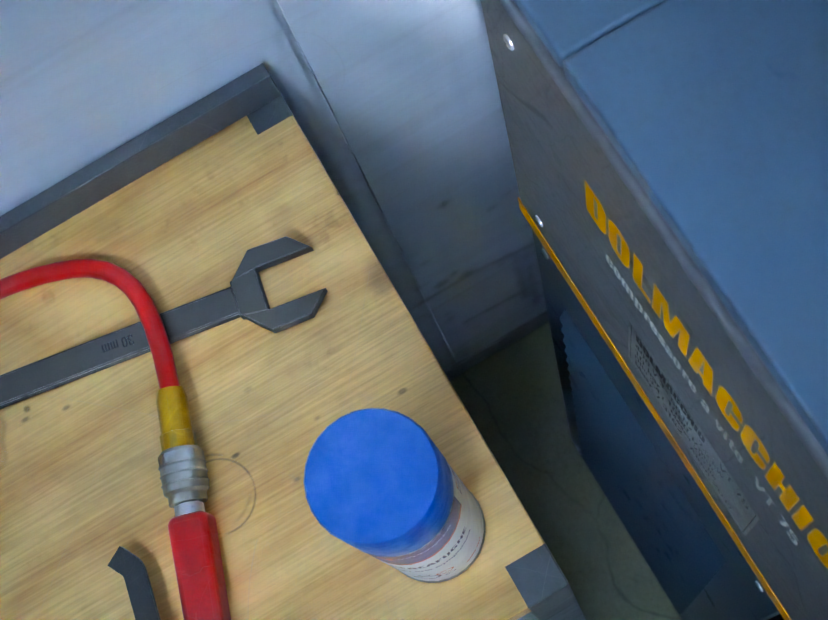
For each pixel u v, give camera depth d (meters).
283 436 0.792
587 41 0.493
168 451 0.771
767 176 0.464
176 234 0.845
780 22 0.482
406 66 0.946
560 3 0.499
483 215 1.278
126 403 0.815
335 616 0.754
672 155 0.473
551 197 0.667
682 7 0.490
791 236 0.456
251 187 0.846
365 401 0.790
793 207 0.459
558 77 0.504
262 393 0.802
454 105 1.039
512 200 1.282
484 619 0.739
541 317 1.682
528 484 1.658
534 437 1.675
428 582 0.748
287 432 0.792
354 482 0.570
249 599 0.765
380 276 0.812
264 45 0.830
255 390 0.804
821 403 0.437
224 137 0.861
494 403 1.698
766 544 0.631
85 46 0.739
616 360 0.803
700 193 0.467
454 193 1.194
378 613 0.750
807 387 0.440
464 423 0.775
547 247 0.782
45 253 0.857
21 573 0.793
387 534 0.561
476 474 0.765
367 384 0.793
